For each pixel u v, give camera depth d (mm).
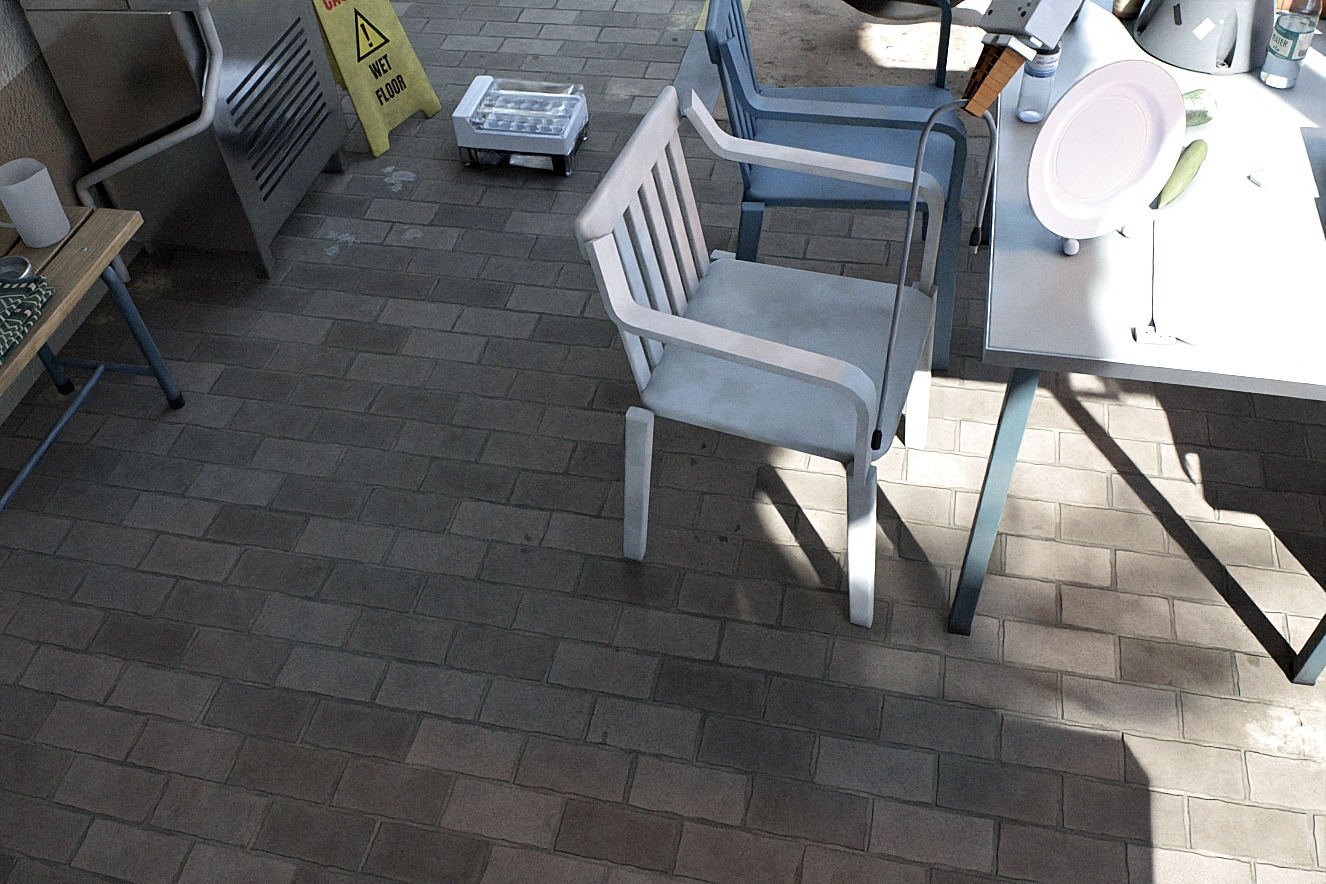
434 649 2133
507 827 1890
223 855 1889
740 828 1863
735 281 2124
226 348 2749
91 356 2763
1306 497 2235
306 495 2414
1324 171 1712
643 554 2235
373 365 2674
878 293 2074
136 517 2404
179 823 1932
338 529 2345
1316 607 2066
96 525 2396
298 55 2866
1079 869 1781
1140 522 2222
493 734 2006
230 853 1891
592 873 1829
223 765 2001
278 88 2795
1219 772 1870
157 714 2079
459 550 2287
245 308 2846
